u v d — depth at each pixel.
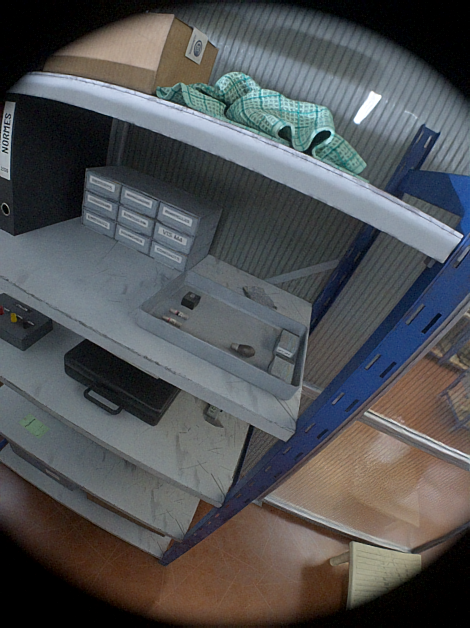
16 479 1.181
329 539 1.470
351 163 0.343
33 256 0.527
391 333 0.296
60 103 0.489
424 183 0.429
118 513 1.151
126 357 0.451
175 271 0.671
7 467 1.203
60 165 0.578
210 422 0.774
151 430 0.700
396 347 0.302
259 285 0.769
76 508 1.125
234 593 1.125
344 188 0.245
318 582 1.258
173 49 0.317
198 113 0.247
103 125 0.631
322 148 0.339
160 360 0.440
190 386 0.439
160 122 0.261
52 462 0.898
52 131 0.511
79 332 0.457
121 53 0.313
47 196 0.589
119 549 1.129
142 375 0.732
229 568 1.214
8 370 0.673
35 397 0.650
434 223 0.235
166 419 0.739
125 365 0.738
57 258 0.550
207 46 0.373
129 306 0.514
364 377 0.334
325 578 1.283
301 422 0.421
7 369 0.674
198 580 1.131
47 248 0.564
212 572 1.178
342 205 0.252
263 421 0.429
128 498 0.904
